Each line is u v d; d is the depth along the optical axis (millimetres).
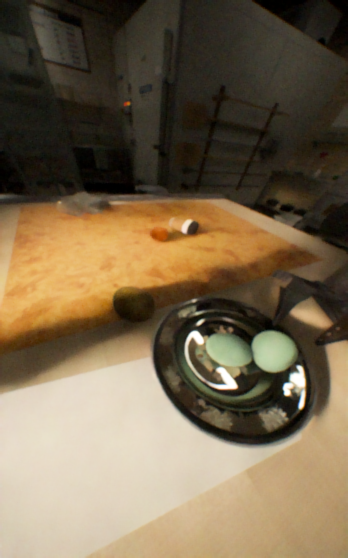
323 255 600
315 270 515
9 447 173
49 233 506
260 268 488
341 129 2452
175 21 1444
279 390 225
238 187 3177
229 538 148
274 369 222
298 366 248
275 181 2999
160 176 2526
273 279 454
